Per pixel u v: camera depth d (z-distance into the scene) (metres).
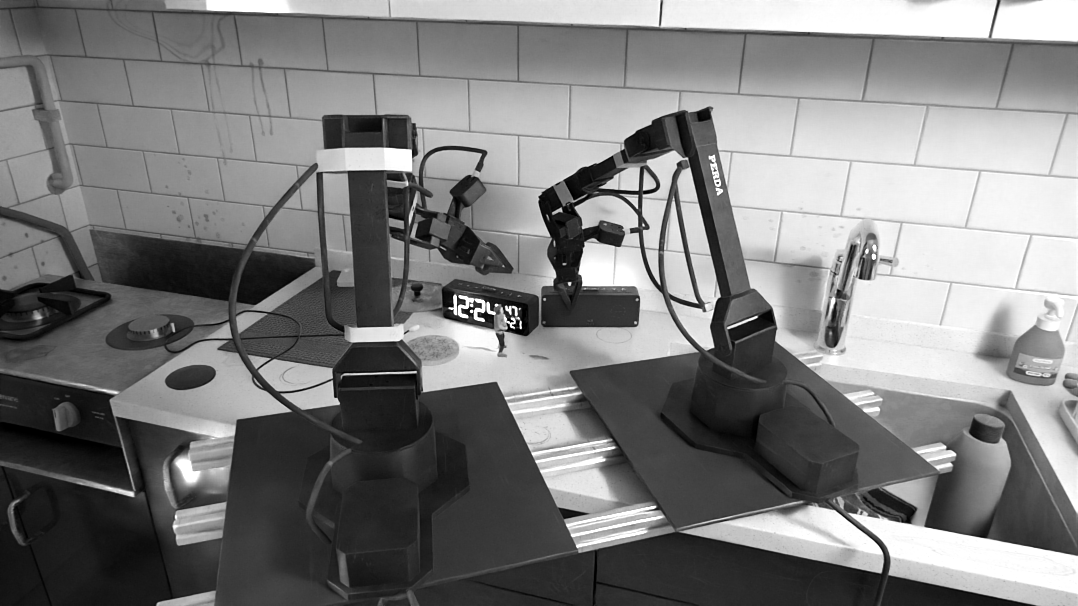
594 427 1.109
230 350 1.304
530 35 1.341
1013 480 1.157
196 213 1.715
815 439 0.932
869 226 1.069
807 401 1.114
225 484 1.191
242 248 1.718
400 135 0.836
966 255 1.278
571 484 0.987
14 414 1.336
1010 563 0.866
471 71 1.398
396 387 0.870
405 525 0.781
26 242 1.669
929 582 0.874
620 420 1.061
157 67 1.590
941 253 1.288
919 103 1.207
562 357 1.304
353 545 0.753
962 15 0.873
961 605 0.897
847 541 0.896
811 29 0.923
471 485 0.926
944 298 1.317
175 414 1.130
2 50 1.562
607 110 1.355
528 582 1.087
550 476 1.002
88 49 1.622
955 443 1.094
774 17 0.929
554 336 1.377
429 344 1.319
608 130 1.368
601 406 1.094
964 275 1.292
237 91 1.558
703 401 1.034
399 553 0.753
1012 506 1.146
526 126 1.410
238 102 1.567
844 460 0.905
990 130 1.194
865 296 1.355
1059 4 0.842
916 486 1.304
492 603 1.125
